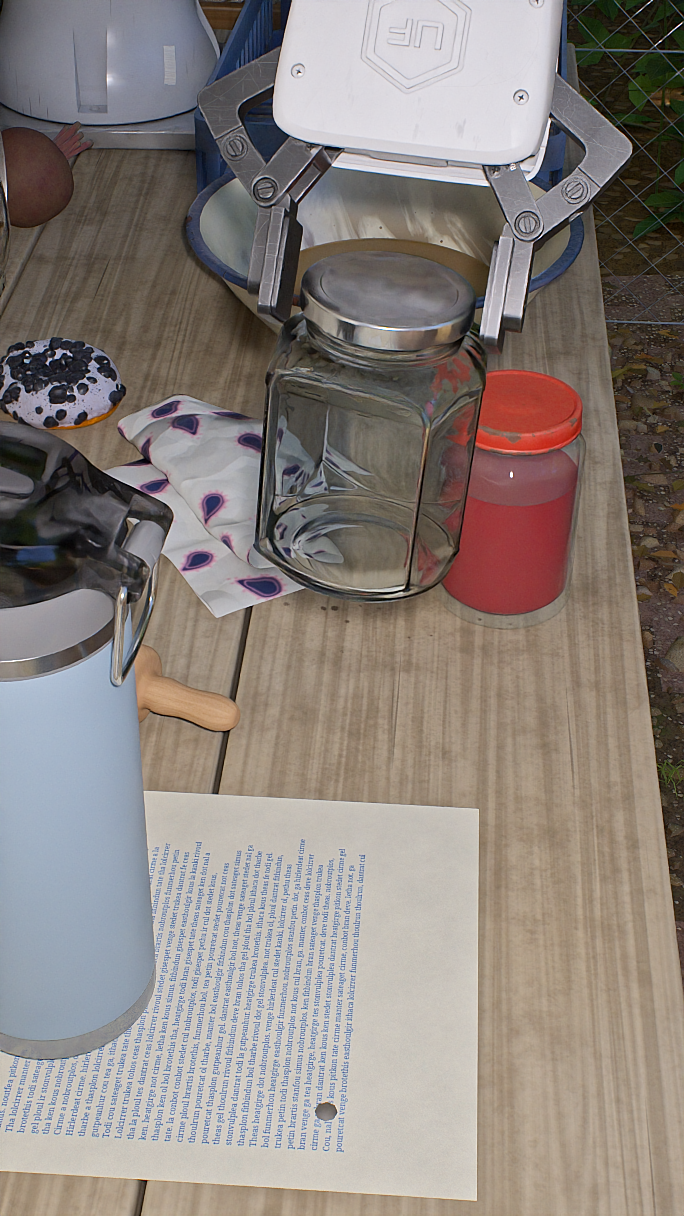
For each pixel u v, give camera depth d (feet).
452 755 2.780
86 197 4.494
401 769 2.751
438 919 2.493
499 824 2.655
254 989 2.384
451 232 4.041
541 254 3.824
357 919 2.490
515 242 2.131
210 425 3.425
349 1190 2.133
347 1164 2.163
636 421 9.229
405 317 2.081
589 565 3.208
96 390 3.535
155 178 4.599
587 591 3.142
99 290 4.073
